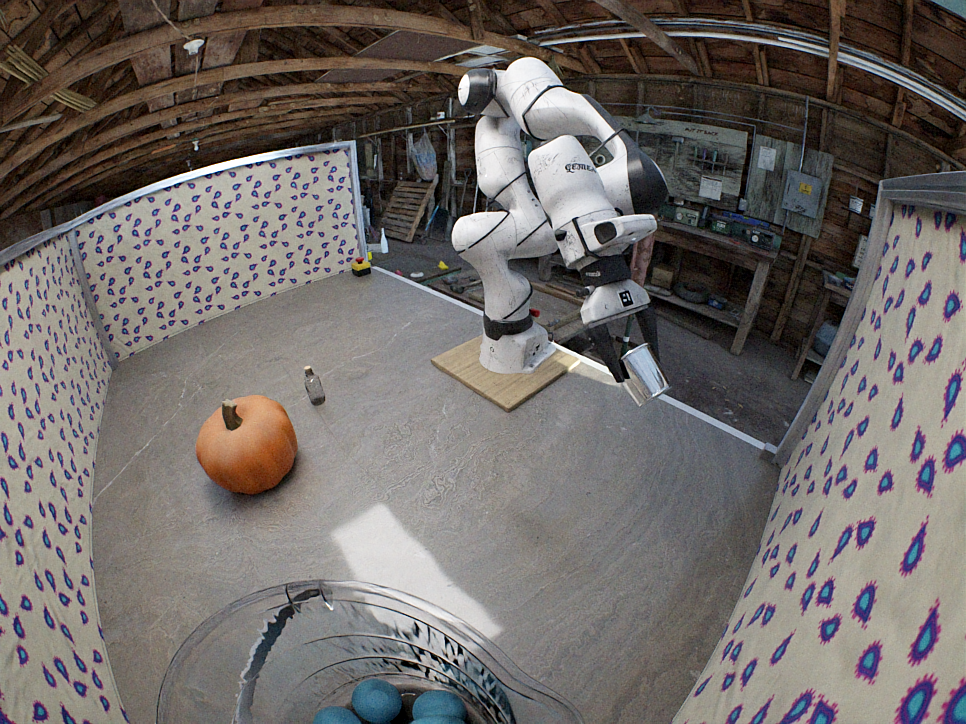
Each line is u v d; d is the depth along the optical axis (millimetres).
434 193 5780
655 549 519
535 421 789
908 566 102
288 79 5154
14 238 1377
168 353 1007
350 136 6875
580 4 2170
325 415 785
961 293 122
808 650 159
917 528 113
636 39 2352
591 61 2858
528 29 2755
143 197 828
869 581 140
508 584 480
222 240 1154
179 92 1844
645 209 469
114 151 2304
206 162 9080
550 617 435
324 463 664
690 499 599
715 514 565
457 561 511
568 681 354
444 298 1358
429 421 783
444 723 240
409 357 1000
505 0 2395
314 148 1256
